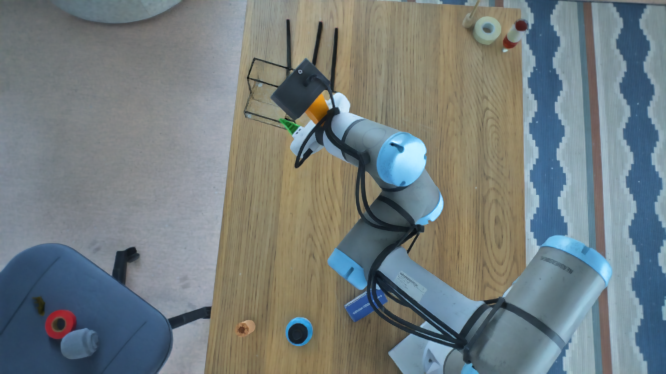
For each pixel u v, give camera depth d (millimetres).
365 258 565
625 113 1748
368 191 928
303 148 618
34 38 1825
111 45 1818
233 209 921
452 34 998
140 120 1753
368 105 965
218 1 1856
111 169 1714
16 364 1137
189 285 1627
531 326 459
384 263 552
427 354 832
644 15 1833
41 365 1132
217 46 1815
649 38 1812
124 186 1701
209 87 1780
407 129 954
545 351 454
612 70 1784
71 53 1811
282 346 867
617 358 1568
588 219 1666
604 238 1652
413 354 853
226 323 876
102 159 1722
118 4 1646
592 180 1696
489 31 1000
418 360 850
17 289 1158
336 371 858
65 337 1093
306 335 805
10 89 1781
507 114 960
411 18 1006
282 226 914
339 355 864
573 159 1712
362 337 870
